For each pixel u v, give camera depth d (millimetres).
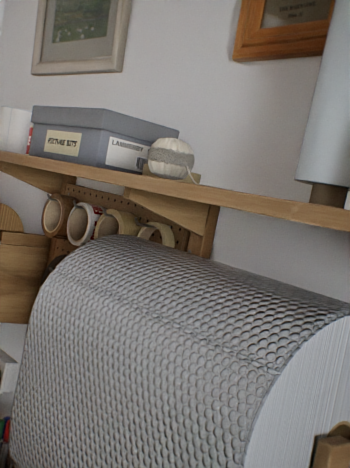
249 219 1026
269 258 983
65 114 1124
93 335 746
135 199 957
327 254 898
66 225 1342
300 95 969
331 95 727
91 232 1249
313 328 578
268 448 554
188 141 1171
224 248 1065
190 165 860
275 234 978
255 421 538
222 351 601
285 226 964
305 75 965
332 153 723
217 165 1101
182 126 1190
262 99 1031
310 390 580
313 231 922
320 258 907
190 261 794
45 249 1491
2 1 1913
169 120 1224
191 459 592
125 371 685
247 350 585
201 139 1142
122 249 861
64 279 843
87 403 734
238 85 1079
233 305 648
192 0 1204
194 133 1160
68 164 1037
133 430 654
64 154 1124
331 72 730
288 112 984
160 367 638
